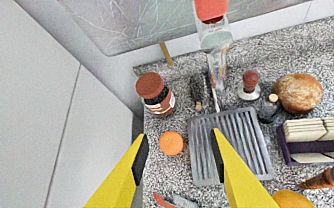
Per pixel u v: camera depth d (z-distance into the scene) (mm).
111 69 557
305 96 390
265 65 515
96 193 76
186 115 517
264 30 455
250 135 435
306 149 389
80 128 434
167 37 212
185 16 189
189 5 179
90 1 171
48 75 373
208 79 551
